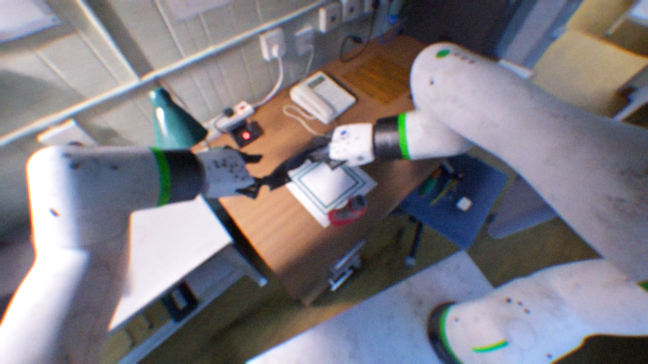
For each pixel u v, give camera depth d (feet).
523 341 1.441
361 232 2.461
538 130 0.908
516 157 0.984
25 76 1.907
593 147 0.780
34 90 1.988
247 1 2.632
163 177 1.261
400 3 4.322
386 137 1.737
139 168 1.189
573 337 1.482
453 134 1.498
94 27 1.988
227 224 5.054
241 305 4.343
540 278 1.729
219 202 4.471
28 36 1.792
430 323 2.154
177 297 3.700
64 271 0.998
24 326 0.810
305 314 4.252
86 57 2.069
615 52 8.092
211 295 3.874
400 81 3.680
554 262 4.633
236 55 2.930
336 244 2.401
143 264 2.333
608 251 0.759
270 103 3.483
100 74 2.201
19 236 2.503
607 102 6.866
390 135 1.724
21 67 1.864
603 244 0.763
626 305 1.286
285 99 3.522
